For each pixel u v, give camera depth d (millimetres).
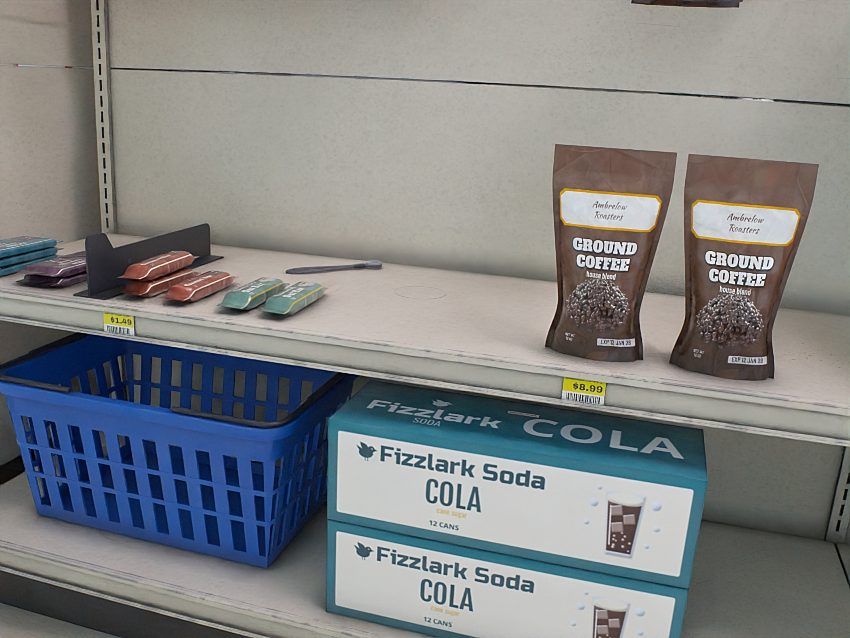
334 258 1262
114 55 1301
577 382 814
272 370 1248
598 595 850
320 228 1276
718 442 1183
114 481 1052
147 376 1311
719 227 781
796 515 1177
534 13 1104
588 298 819
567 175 822
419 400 953
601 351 838
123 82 1309
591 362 832
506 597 882
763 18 1026
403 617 928
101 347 1259
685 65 1067
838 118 1030
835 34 1006
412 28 1156
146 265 979
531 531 853
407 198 1223
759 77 1045
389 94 1190
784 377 815
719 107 1068
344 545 926
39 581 1124
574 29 1095
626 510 817
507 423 898
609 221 810
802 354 894
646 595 835
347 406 925
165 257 1021
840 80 1018
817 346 927
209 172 1306
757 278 772
